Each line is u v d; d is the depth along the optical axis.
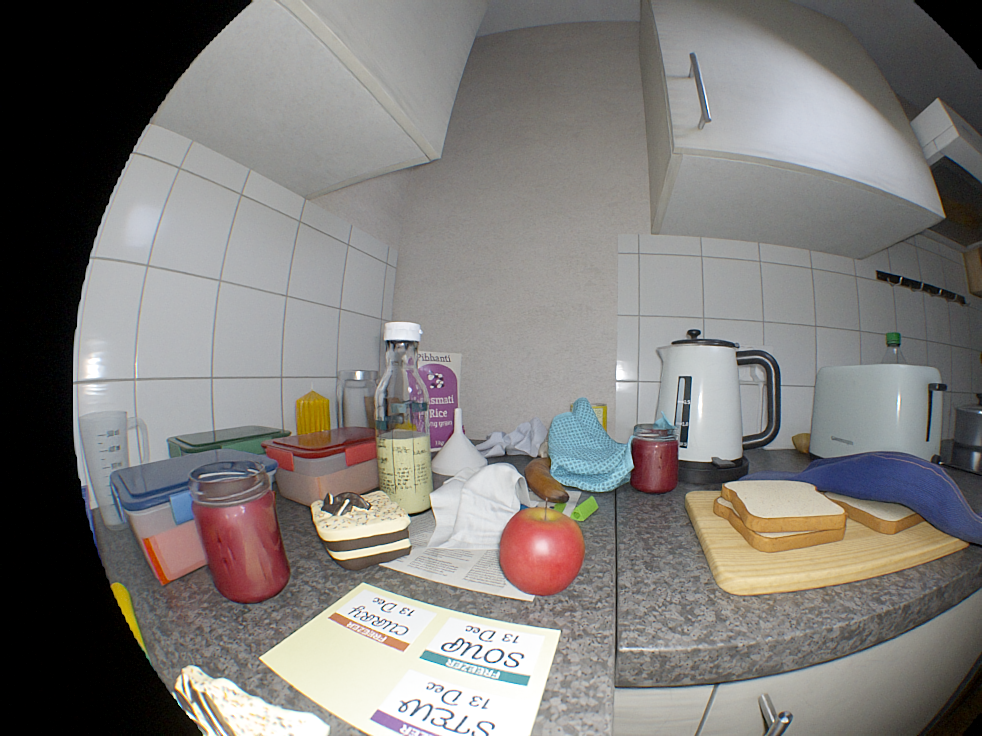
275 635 0.106
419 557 0.237
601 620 0.180
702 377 0.479
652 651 0.152
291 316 0.462
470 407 0.779
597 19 0.697
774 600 0.182
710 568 0.233
